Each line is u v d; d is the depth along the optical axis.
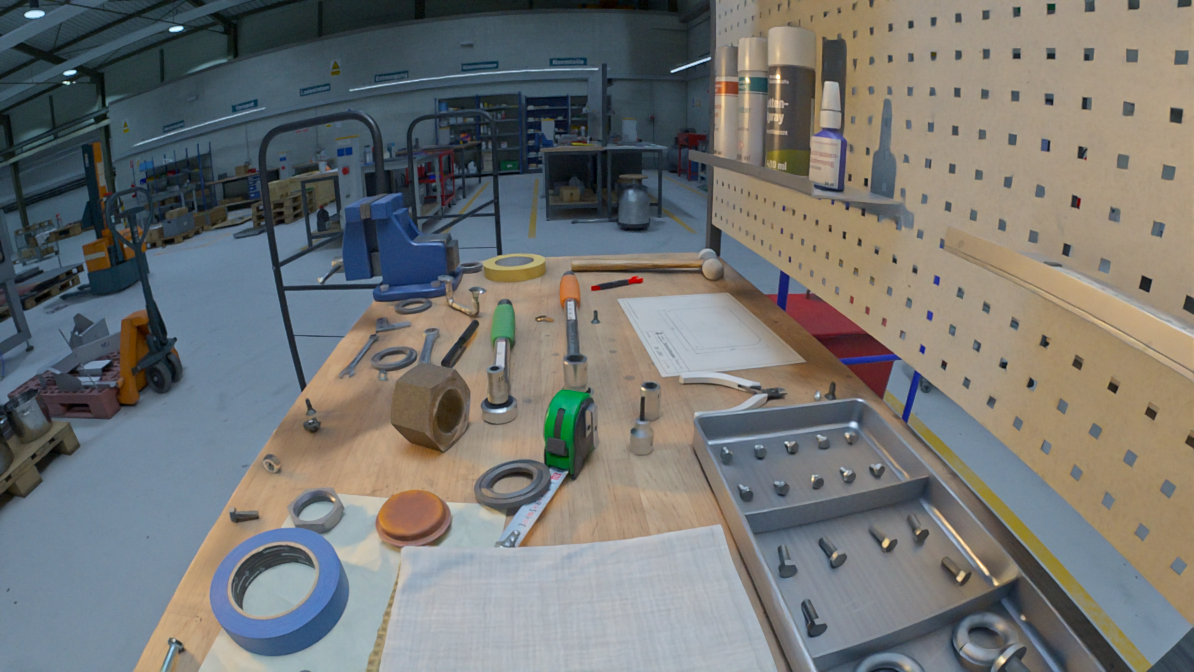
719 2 0.933
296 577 0.329
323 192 8.725
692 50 10.811
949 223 0.418
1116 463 0.235
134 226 1.864
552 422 0.453
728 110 0.775
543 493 0.431
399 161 4.945
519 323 0.818
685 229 5.630
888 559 0.352
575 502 0.440
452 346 0.692
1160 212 0.191
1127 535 0.216
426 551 0.344
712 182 1.125
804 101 0.568
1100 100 0.219
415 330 0.794
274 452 0.479
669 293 0.951
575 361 0.581
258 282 4.159
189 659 0.233
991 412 0.376
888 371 1.537
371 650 0.281
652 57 11.170
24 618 0.760
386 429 0.535
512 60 10.773
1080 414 0.273
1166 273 0.193
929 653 0.264
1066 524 1.329
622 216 5.442
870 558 0.356
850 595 0.325
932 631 0.280
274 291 3.863
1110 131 0.218
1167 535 0.183
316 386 0.619
